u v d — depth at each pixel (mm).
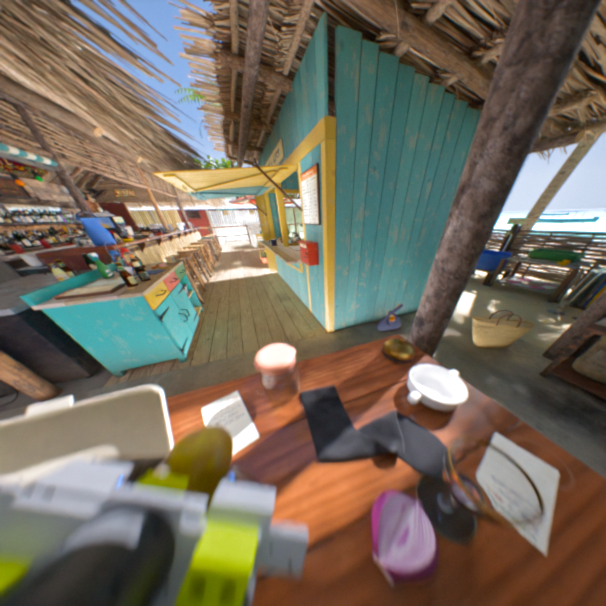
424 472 290
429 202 1559
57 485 116
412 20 824
